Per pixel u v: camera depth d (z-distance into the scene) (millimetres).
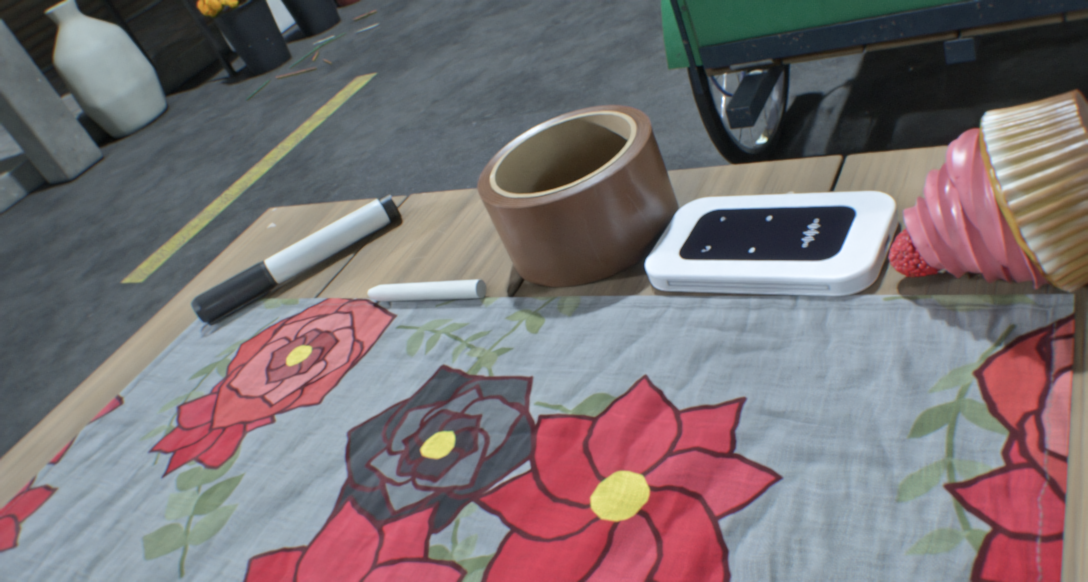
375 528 334
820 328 330
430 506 332
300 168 3109
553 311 405
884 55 2161
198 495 394
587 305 398
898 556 246
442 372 399
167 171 3708
